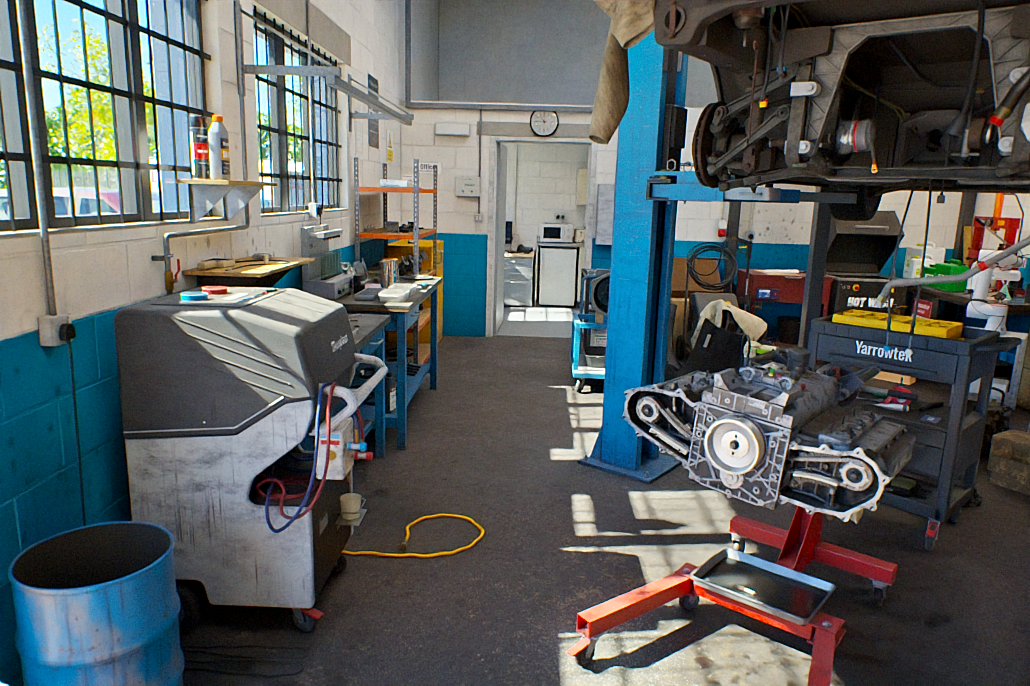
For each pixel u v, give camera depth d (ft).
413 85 27.255
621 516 11.897
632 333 13.298
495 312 26.626
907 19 7.456
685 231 25.350
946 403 19.315
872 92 10.012
